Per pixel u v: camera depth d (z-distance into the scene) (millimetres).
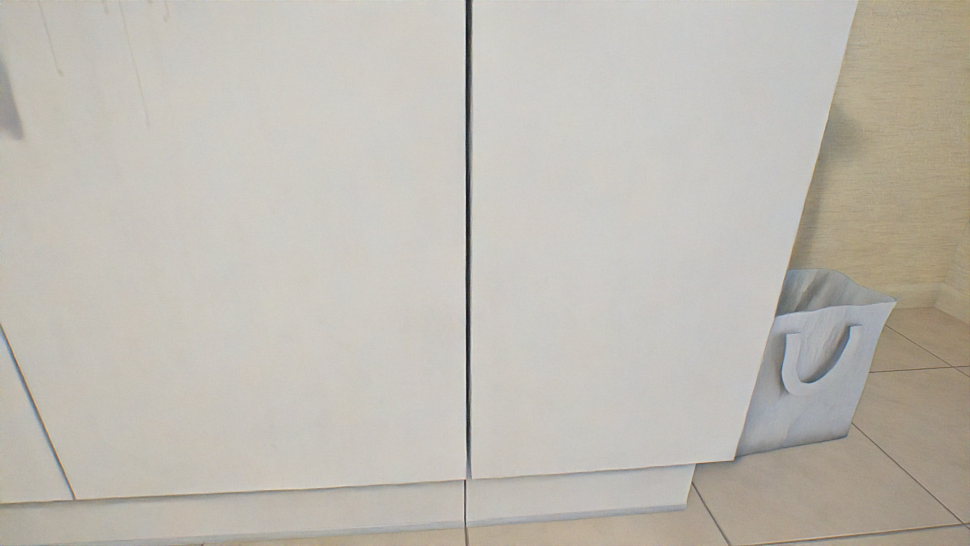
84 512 588
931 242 1155
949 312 1178
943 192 1107
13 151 366
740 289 468
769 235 449
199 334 437
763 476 728
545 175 409
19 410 452
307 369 461
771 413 744
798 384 717
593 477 636
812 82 398
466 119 426
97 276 409
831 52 390
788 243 454
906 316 1169
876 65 982
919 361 998
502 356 474
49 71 347
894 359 1005
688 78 388
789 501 686
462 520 645
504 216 419
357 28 355
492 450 518
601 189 418
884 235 1136
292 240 411
